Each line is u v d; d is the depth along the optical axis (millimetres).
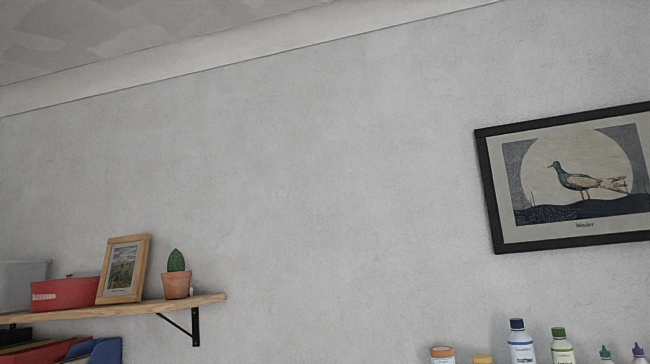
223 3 1253
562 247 1071
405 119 1256
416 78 1266
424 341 1145
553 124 1122
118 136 1532
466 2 1254
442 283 1156
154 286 1395
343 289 1226
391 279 1194
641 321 1020
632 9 1135
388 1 1292
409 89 1267
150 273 1407
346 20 1339
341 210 1265
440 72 1249
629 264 1045
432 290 1160
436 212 1189
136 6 1229
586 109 1127
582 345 1045
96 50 1438
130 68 1532
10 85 1615
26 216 1590
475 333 1114
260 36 1405
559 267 1085
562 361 954
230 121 1416
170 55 1482
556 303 1075
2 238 1604
